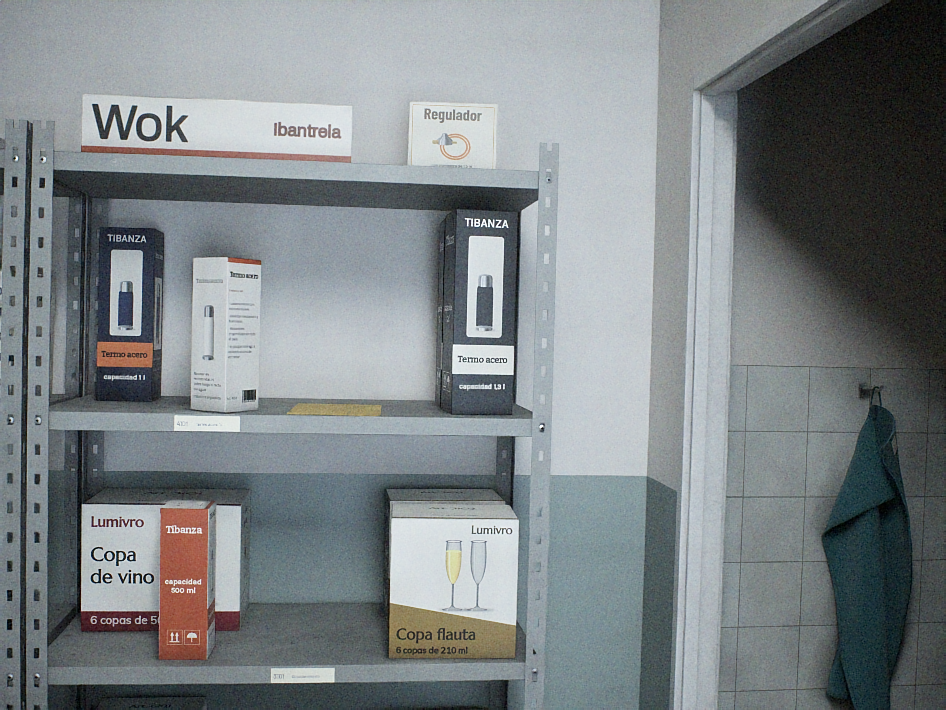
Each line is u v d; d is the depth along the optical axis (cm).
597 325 231.3
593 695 233.6
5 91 213.7
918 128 239.9
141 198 213.6
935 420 241.6
